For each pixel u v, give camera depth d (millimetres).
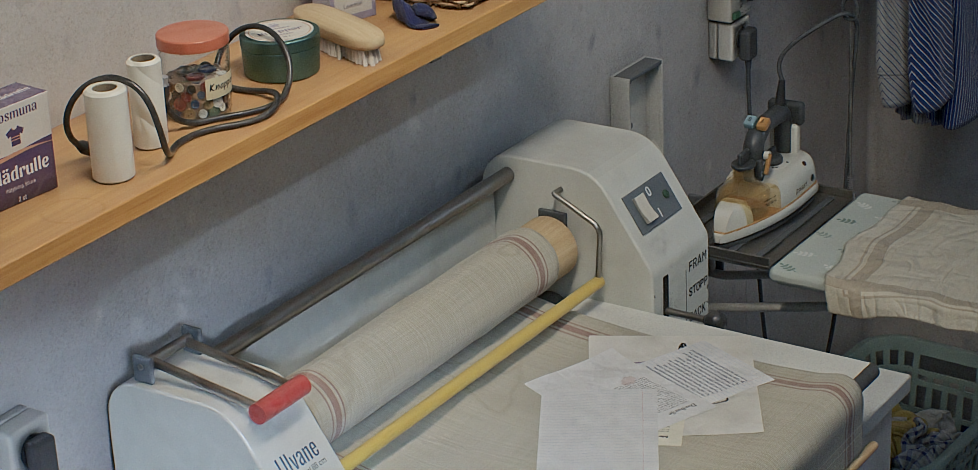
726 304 3656
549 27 3476
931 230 3565
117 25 2669
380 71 2738
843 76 4418
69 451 2732
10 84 2419
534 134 3371
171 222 2816
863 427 3146
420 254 3195
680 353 3122
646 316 3237
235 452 2630
